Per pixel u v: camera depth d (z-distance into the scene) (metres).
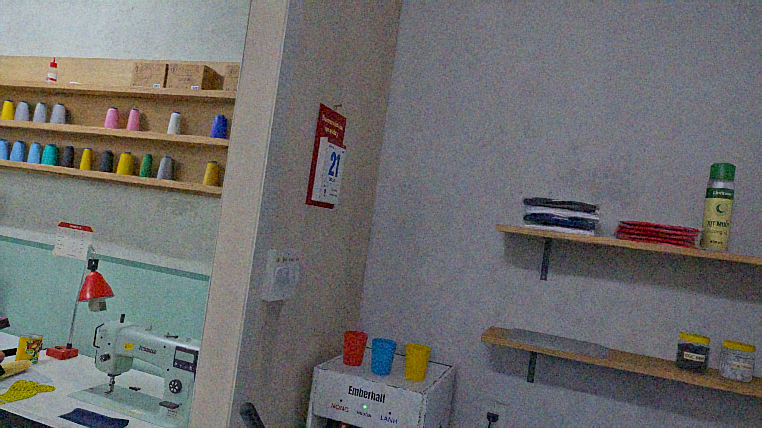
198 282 2.095
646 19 1.617
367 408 1.411
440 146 1.806
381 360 1.469
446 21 1.828
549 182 1.679
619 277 1.594
